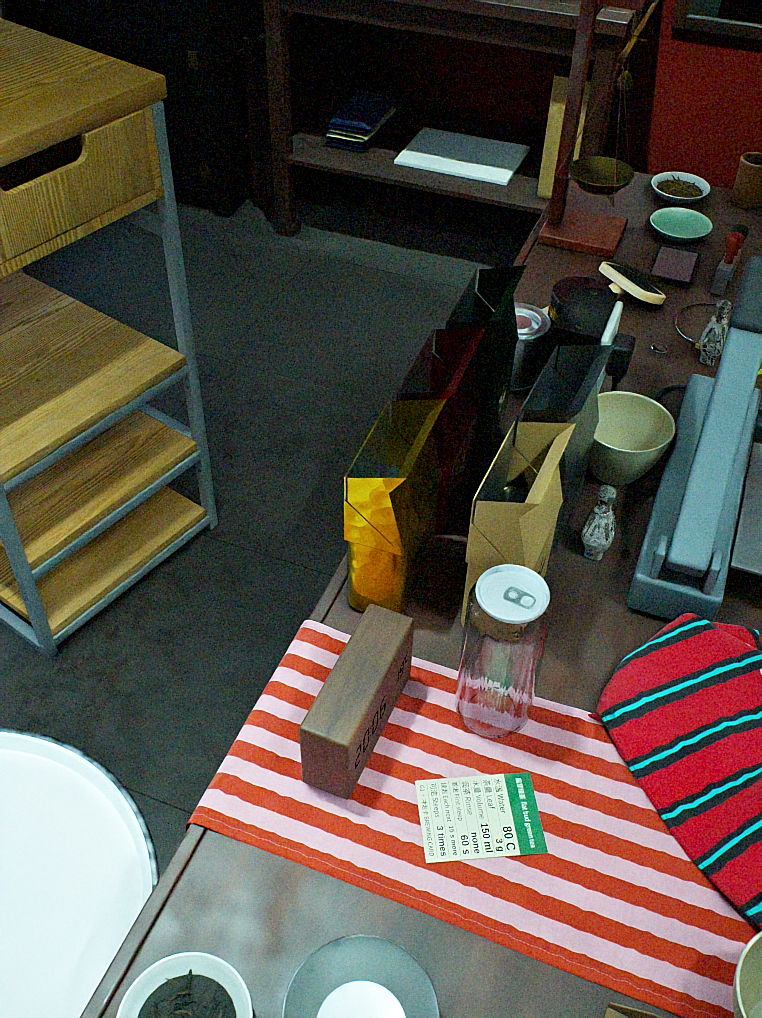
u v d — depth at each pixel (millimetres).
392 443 921
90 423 1738
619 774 812
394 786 800
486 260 3059
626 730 827
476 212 3279
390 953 684
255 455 2383
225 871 747
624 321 1292
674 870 753
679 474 1003
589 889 741
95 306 2830
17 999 837
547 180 2768
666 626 888
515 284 1008
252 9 2997
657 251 1400
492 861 756
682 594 895
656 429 1062
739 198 1513
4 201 1396
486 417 1045
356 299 2885
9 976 849
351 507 836
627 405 1074
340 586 954
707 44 2814
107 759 1782
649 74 2924
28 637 1944
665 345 1249
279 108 2854
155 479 1966
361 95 3083
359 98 3066
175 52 2890
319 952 677
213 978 680
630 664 857
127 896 906
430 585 956
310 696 860
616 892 740
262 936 712
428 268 3018
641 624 927
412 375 932
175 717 1849
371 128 2943
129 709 1859
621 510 1037
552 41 2461
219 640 1980
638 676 848
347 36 3128
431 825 774
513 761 818
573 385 978
